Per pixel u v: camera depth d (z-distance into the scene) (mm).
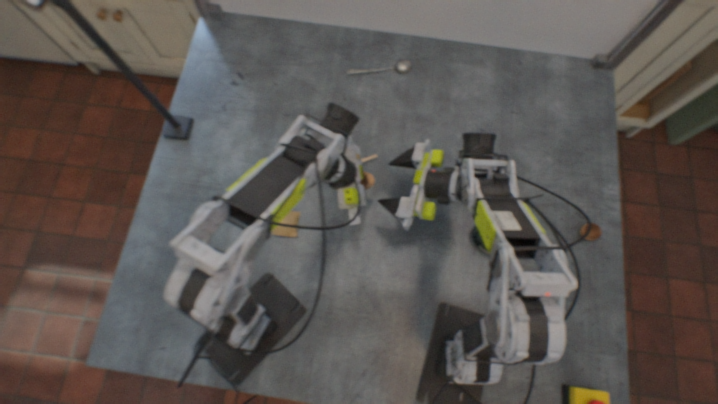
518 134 990
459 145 979
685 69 1465
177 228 911
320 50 1060
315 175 595
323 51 1059
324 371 823
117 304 860
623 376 824
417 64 1049
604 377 824
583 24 953
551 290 444
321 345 838
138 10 1427
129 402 1488
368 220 921
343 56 1054
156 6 1384
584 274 887
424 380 810
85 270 1634
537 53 1062
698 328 1584
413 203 758
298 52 1057
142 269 883
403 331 848
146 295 866
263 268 886
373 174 955
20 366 1522
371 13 1023
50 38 1644
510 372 825
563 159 971
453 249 902
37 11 558
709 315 1599
